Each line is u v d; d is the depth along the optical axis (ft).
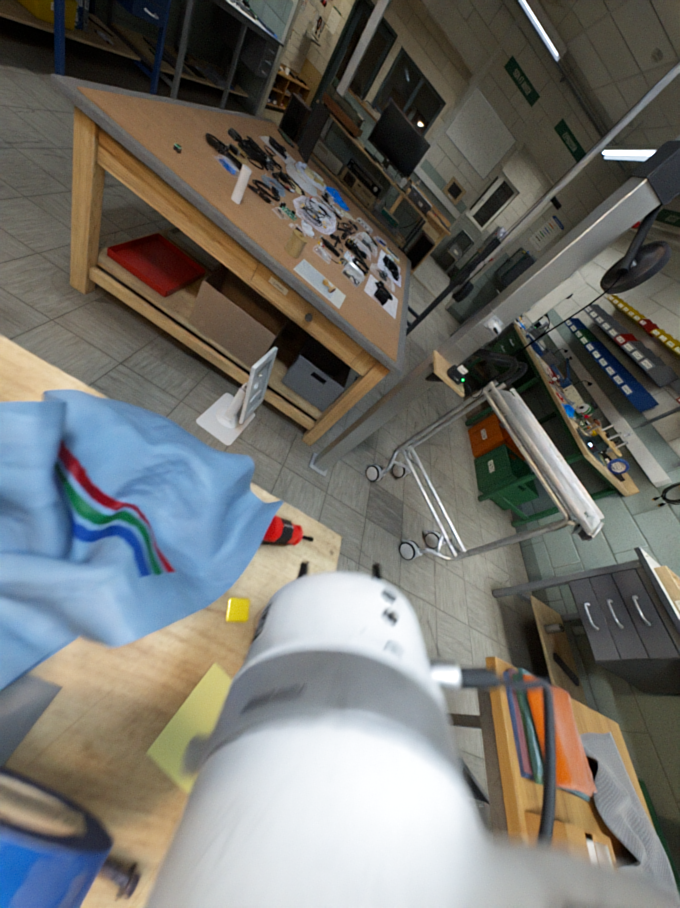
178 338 5.124
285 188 5.476
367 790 0.204
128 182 3.746
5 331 3.929
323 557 1.466
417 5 19.477
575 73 13.033
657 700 5.699
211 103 13.266
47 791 0.682
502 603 7.362
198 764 0.310
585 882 0.182
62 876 0.471
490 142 14.928
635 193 2.607
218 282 5.273
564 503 4.736
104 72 8.971
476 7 12.533
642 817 2.025
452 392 12.885
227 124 5.407
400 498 7.071
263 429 5.667
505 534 9.248
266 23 13.913
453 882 0.177
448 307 20.325
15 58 6.853
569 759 1.767
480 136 14.863
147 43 10.489
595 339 10.858
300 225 5.026
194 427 4.839
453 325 19.386
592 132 14.103
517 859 0.198
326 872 0.170
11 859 0.437
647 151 10.361
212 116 5.157
